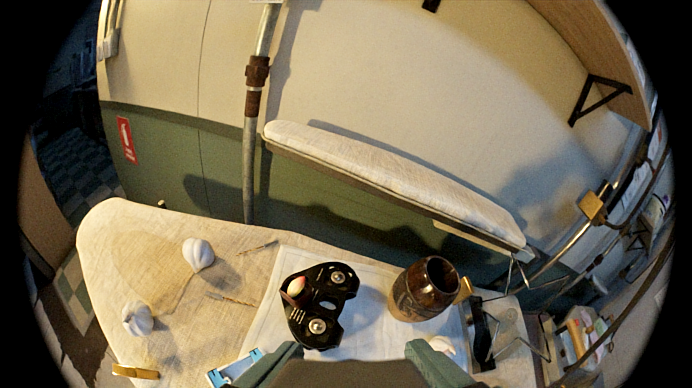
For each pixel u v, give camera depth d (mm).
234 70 295
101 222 173
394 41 238
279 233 334
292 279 231
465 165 349
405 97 296
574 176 274
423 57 246
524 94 226
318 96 320
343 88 305
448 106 288
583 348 146
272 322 219
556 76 172
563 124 222
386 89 294
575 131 215
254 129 322
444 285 253
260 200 504
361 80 291
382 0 193
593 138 196
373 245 536
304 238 345
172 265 211
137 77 281
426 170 307
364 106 320
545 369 211
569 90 173
